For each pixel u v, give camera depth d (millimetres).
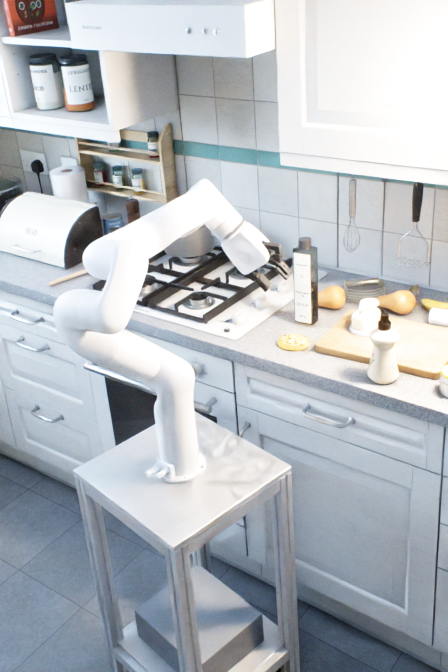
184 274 2478
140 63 2448
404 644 2306
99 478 1933
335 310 2263
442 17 1704
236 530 2452
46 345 2652
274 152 2481
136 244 1579
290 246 2596
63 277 2584
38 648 2423
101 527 2046
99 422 2658
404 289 2352
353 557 2183
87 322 1556
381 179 2295
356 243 2437
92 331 1583
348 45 1854
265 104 2427
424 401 1823
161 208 1695
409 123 1846
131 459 1991
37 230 2736
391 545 2075
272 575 2550
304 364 2008
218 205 1823
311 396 2023
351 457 2027
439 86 1766
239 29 1870
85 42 2179
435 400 1824
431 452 1865
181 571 1750
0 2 2541
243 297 2354
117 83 2388
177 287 2385
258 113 2456
